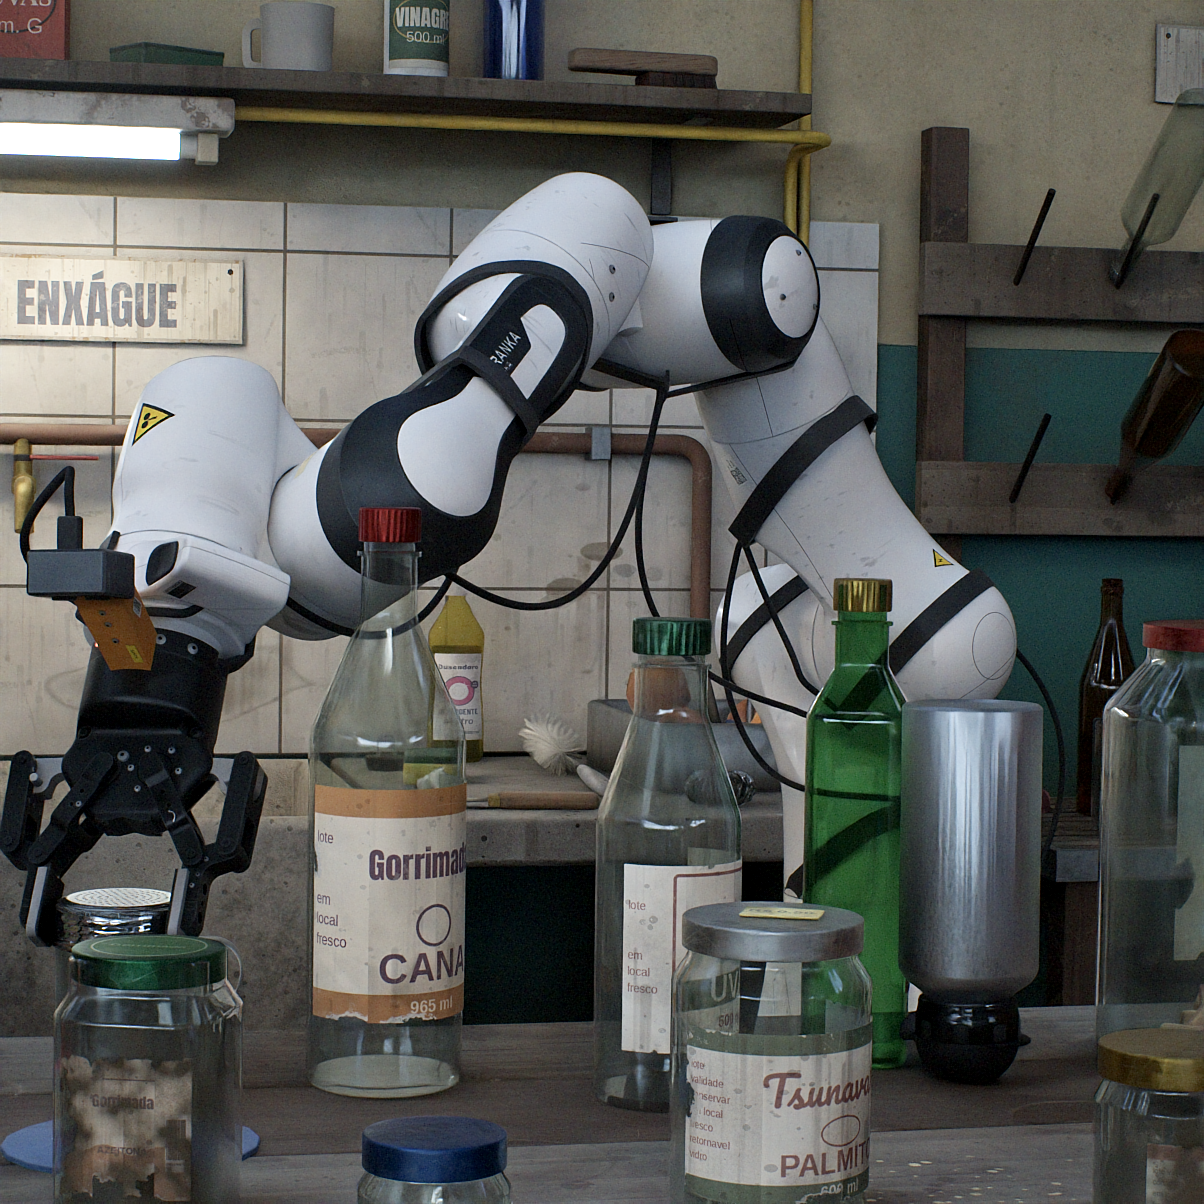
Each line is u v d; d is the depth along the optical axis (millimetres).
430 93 3050
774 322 1791
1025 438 3478
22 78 2953
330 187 3271
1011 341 3469
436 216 3291
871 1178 1275
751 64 3378
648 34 3348
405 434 1482
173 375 1533
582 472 3344
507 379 1558
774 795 2939
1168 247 3510
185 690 1444
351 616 1553
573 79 3330
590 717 3222
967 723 1449
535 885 3363
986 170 3451
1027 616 3489
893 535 1963
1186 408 3524
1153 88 3496
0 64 2946
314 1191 1237
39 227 3189
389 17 3159
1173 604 3532
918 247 3436
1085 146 3479
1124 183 3493
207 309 3228
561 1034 1600
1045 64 3462
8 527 3196
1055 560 3494
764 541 1975
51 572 1359
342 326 3272
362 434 1483
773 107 3138
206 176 3238
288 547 1526
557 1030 1612
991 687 1963
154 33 3217
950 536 3414
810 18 3370
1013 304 3392
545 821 2723
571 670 3352
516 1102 1425
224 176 3243
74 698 3222
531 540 3334
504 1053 1544
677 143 3362
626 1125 1377
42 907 1411
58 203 3192
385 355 3285
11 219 3181
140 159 3220
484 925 3352
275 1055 1529
